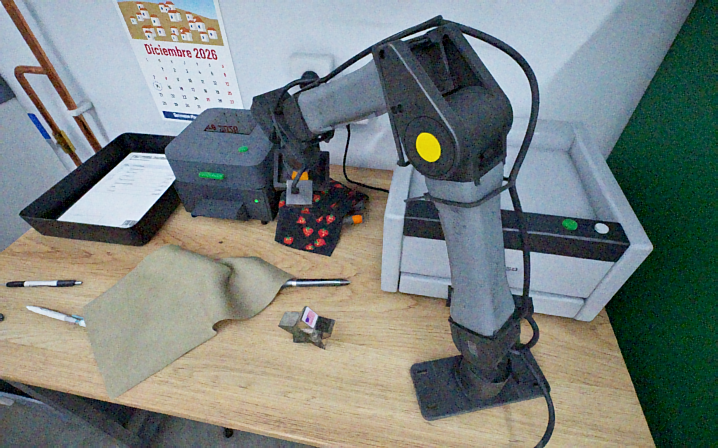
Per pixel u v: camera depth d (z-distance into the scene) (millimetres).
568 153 662
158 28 749
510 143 678
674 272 532
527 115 735
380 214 767
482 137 292
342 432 458
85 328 568
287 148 537
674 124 571
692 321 488
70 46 818
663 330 539
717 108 491
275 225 742
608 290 507
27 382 514
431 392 485
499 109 303
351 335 558
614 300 673
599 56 638
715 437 433
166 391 496
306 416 472
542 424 465
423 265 549
